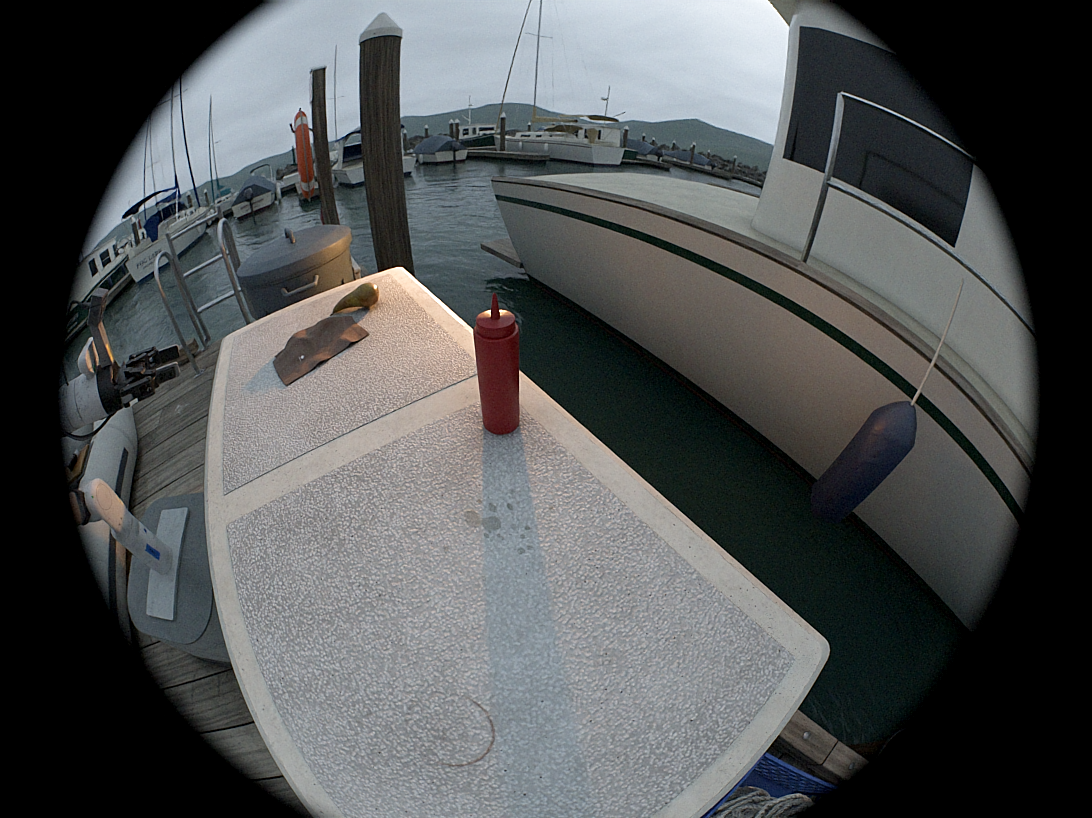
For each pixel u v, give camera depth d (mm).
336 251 941
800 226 1141
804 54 632
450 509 406
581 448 491
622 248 1672
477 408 538
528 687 257
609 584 346
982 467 462
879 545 1227
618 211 1500
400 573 337
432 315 746
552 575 352
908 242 755
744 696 231
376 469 439
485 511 408
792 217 1151
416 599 317
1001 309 435
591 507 420
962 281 437
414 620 299
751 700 226
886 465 691
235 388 537
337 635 268
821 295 889
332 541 352
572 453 484
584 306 2582
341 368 596
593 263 2003
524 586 341
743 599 322
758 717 208
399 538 370
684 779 166
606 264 1895
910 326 779
